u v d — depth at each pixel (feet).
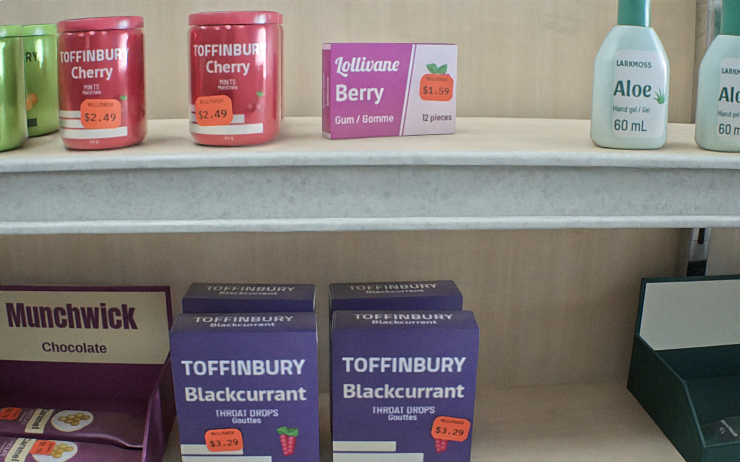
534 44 1.549
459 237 1.651
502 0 1.521
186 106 1.540
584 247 1.676
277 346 1.194
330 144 1.148
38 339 1.534
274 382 1.210
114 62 1.070
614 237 1.674
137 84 1.113
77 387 1.570
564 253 1.677
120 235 1.604
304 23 1.511
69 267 1.615
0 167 1.026
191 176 1.066
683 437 1.356
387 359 1.214
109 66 1.068
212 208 1.080
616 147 1.146
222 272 1.640
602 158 1.078
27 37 1.215
